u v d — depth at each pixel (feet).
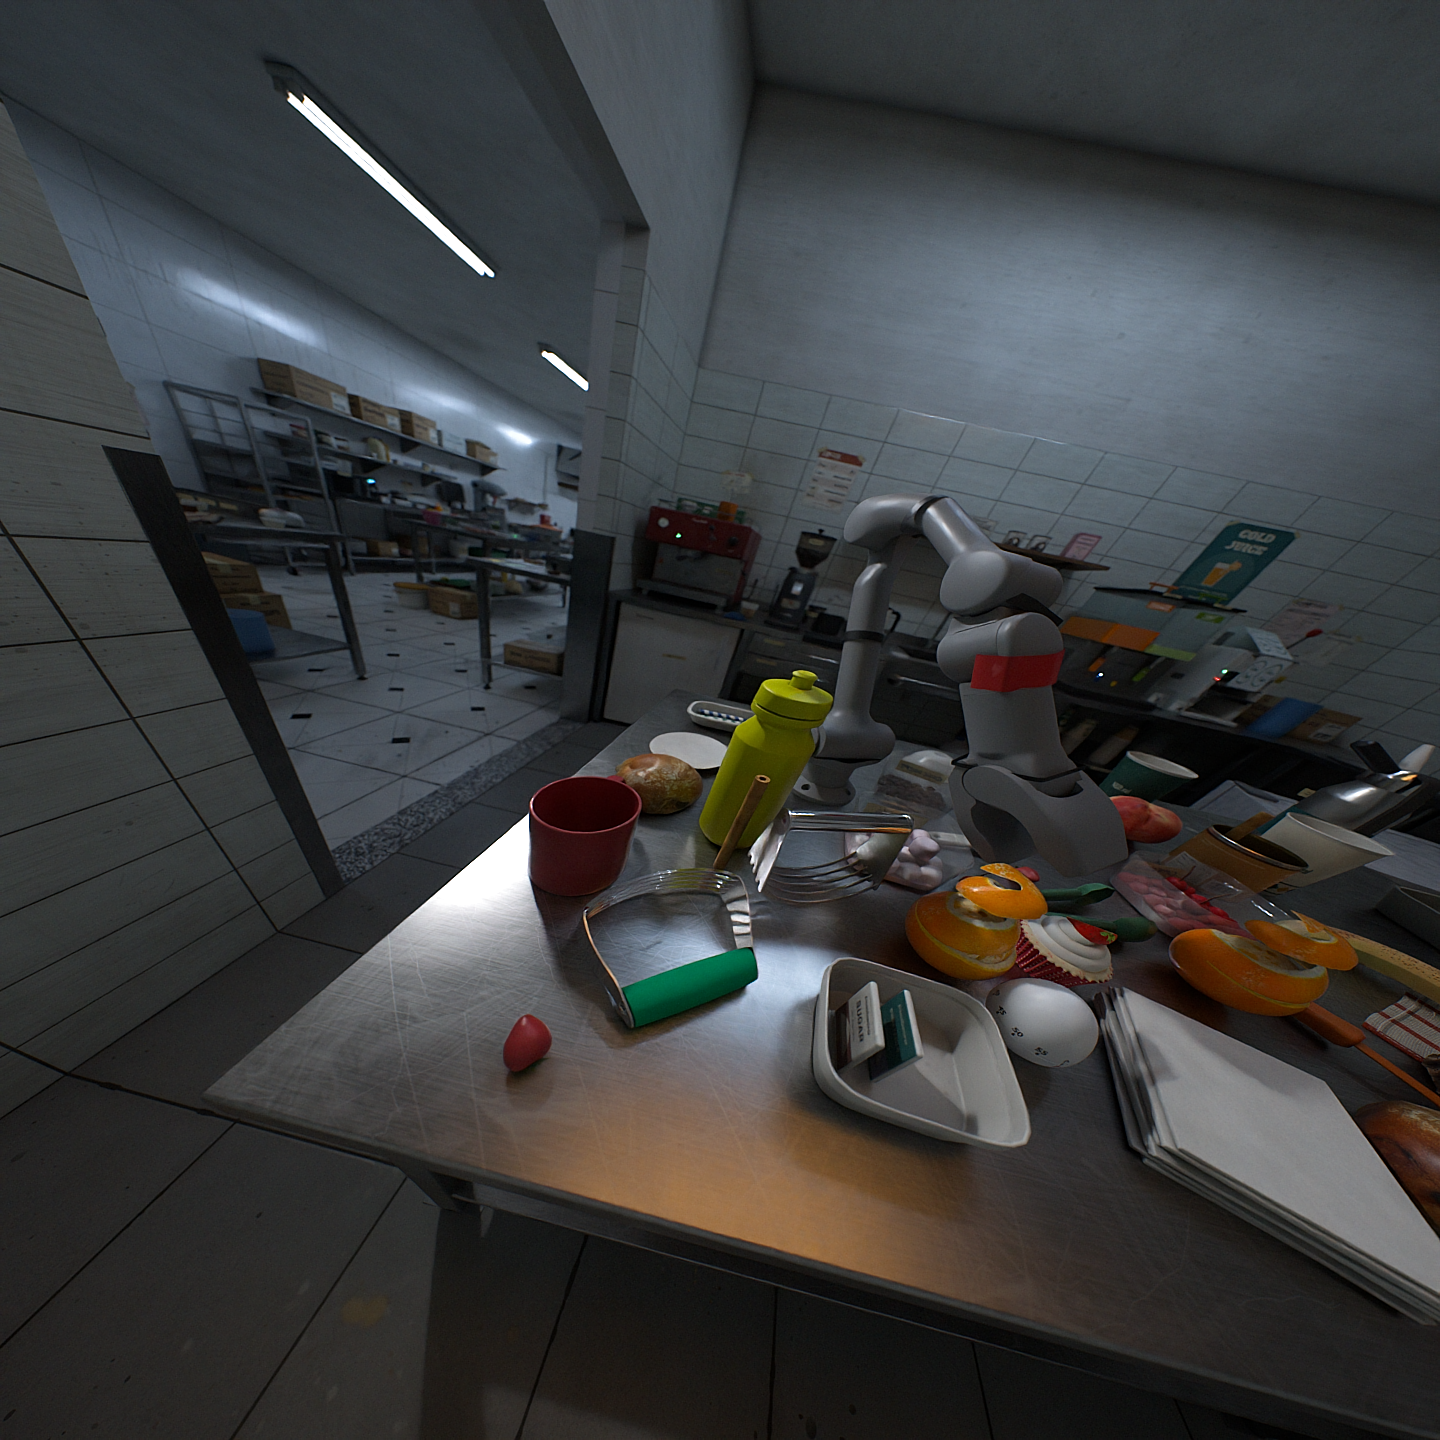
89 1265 1.710
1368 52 3.320
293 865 2.960
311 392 11.805
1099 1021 1.046
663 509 5.665
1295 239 4.480
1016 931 0.952
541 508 24.299
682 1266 2.018
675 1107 0.715
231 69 5.699
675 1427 1.648
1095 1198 0.717
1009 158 4.480
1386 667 6.414
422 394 15.544
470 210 7.452
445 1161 0.604
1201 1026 0.992
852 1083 0.800
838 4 3.721
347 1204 1.985
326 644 6.464
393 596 12.524
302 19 4.849
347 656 7.814
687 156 3.906
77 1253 1.729
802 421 6.016
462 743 5.876
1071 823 0.991
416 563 11.825
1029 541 5.958
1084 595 6.685
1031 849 1.221
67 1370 1.515
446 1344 1.710
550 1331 1.785
